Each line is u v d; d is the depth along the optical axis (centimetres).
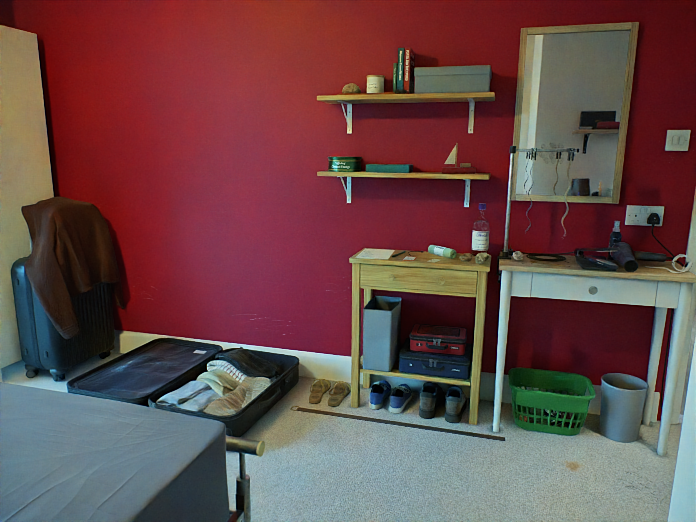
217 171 286.1
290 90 266.3
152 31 280.5
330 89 260.7
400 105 253.0
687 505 58.2
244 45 268.2
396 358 265.2
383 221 266.4
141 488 111.4
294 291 287.6
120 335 323.6
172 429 135.1
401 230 264.8
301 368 293.7
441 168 253.5
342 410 256.3
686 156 224.8
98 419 139.5
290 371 269.2
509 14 232.6
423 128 252.2
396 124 255.3
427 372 247.2
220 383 250.8
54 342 276.5
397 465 211.8
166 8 275.8
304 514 182.9
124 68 289.3
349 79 257.2
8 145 277.7
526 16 231.0
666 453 221.8
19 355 292.5
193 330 310.5
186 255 301.8
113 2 283.3
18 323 280.2
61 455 123.2
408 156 256.7
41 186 299.2
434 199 257.3
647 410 243.4
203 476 127.1
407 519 180.8
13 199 282.6
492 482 201.4
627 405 224.8
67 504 106.3
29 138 289.6
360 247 272.4
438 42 242.8
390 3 245.2
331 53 257.1
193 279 303.6
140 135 294.7
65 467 118.6
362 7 249.0
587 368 253.2
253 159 279.0
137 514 103.5
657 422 247.3
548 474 206.7
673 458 218.2
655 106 224.3
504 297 224.5
